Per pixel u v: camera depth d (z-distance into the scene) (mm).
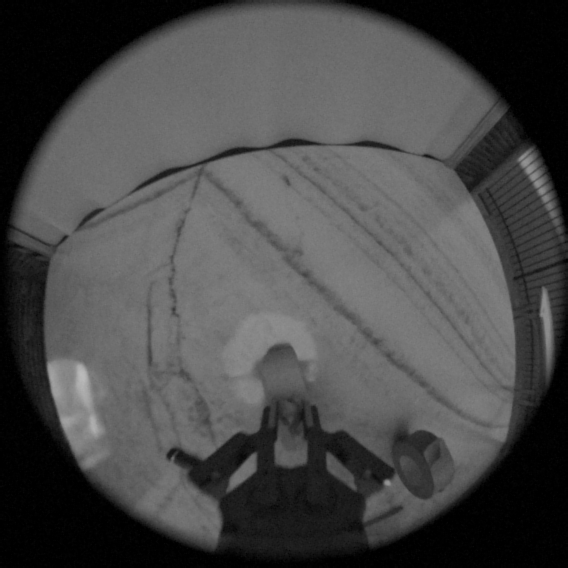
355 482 57
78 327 224
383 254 289
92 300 244
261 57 135
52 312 219
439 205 337
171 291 260
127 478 126
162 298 256
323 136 342
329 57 142
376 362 243
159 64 86
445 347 248
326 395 229
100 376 204
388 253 290
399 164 365
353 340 251
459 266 294
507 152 379
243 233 289
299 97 247
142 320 245
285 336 251
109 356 220
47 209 158
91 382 195
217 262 275
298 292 267
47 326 204
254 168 330
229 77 171
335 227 298
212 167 331
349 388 232
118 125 154
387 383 233
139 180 311
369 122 314
